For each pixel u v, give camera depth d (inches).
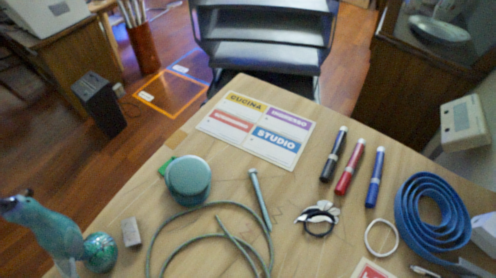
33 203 7.40
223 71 65.16
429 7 39.11
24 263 36.34
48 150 55.56
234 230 13.89
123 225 13.28
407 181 15.30
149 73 74.60
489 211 13.12
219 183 15.93
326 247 12.96
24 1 36.40
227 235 13.36
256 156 17.22
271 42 44.75
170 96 66.73
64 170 51.13
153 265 12.37
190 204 14.33
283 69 48.64
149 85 70.73
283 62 51.63
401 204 13.88
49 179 49.24
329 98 64.50
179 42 87.53
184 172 14.76
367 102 38.46
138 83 71.89
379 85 34.59
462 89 25.06
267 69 49.35
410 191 14.76
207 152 17.54
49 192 46.79
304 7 39.61
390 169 16.06
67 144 56.80
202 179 14.81
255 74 63.83
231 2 41.60
